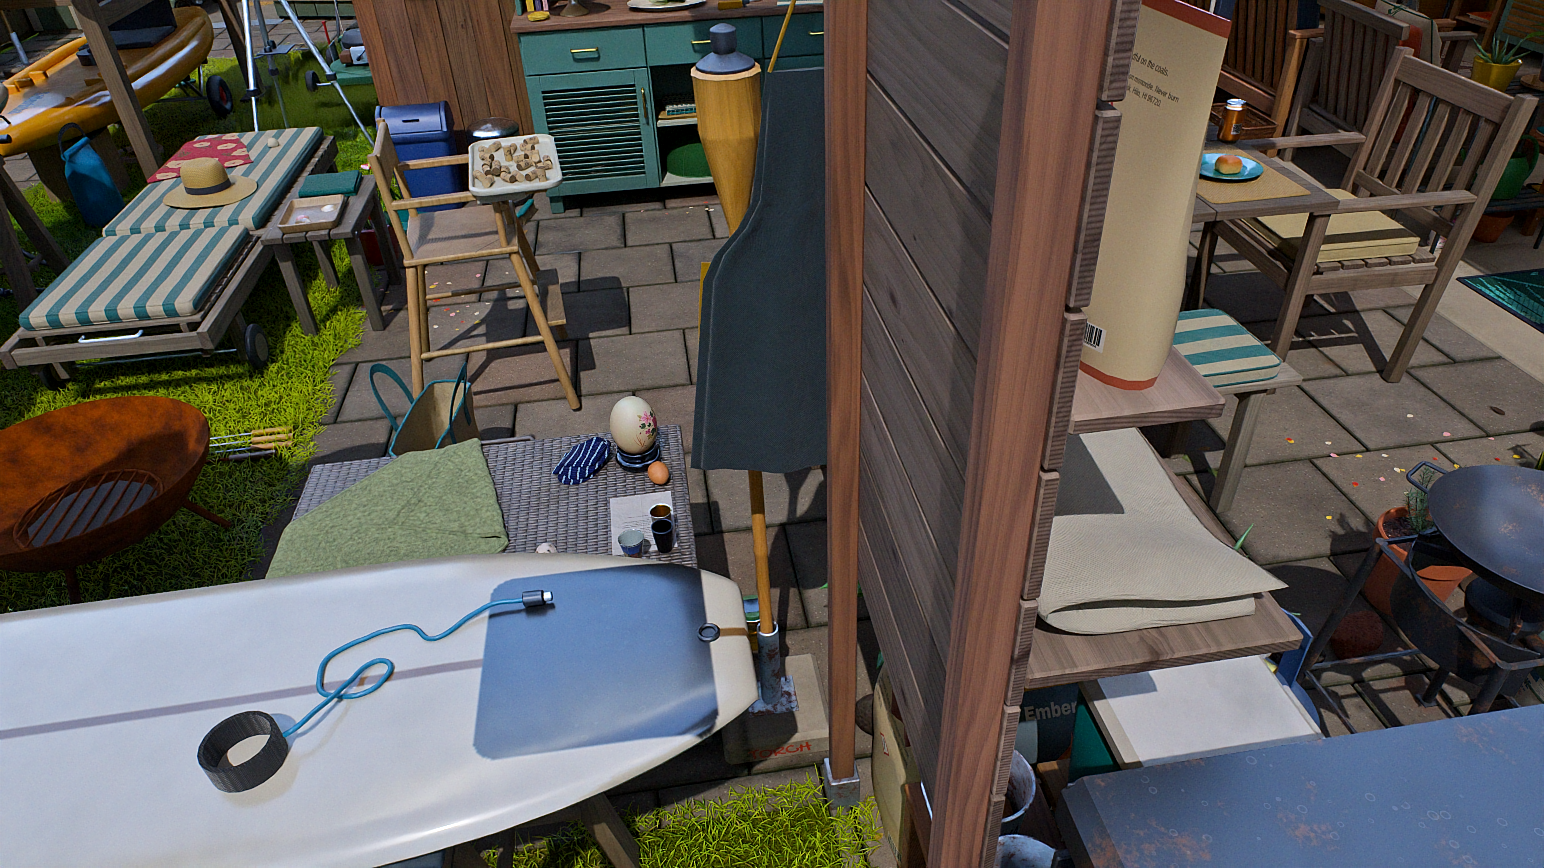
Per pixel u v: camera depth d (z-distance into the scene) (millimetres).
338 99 6068
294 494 2952
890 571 1381
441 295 3395
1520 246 4043
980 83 792
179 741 1214
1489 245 4069
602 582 1407
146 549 2769
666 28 4236
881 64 1101
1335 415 3108
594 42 4224
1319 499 2776
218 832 1113
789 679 2209
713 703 1232
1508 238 4108
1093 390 755
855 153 1226
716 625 1328
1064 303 674
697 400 1499
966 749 952
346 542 1936
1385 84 3222
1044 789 1610
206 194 3923
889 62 1066
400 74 4600
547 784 1147
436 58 4585
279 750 1173
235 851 1096
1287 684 1849
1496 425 3037
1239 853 893
